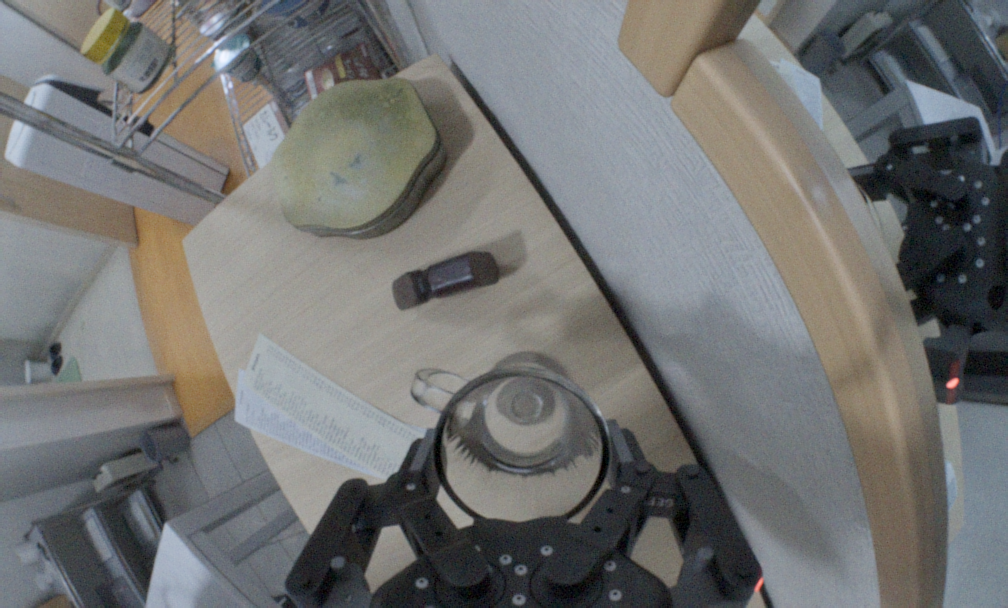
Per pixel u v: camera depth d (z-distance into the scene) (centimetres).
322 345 30.9
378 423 29.9
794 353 10.8
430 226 31.1
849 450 9.2
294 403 30.6
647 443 28.4
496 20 18.0
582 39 12.2
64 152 58.5
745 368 15.0
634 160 14.8
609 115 14.4
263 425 30.7
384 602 7.8
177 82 24.1
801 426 12.0
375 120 27.9
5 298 88.2
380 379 30.3
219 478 128.1
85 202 108.0
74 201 100.7
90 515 86.7
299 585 7.7
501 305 30.1
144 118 24.2
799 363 10.7
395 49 38.1
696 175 11.3
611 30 10.3
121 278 141.2
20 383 129.0
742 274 11.9
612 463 14.4
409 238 31.1
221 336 31.8
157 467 128.8
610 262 27.1
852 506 9.7
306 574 8.2
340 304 31.1
